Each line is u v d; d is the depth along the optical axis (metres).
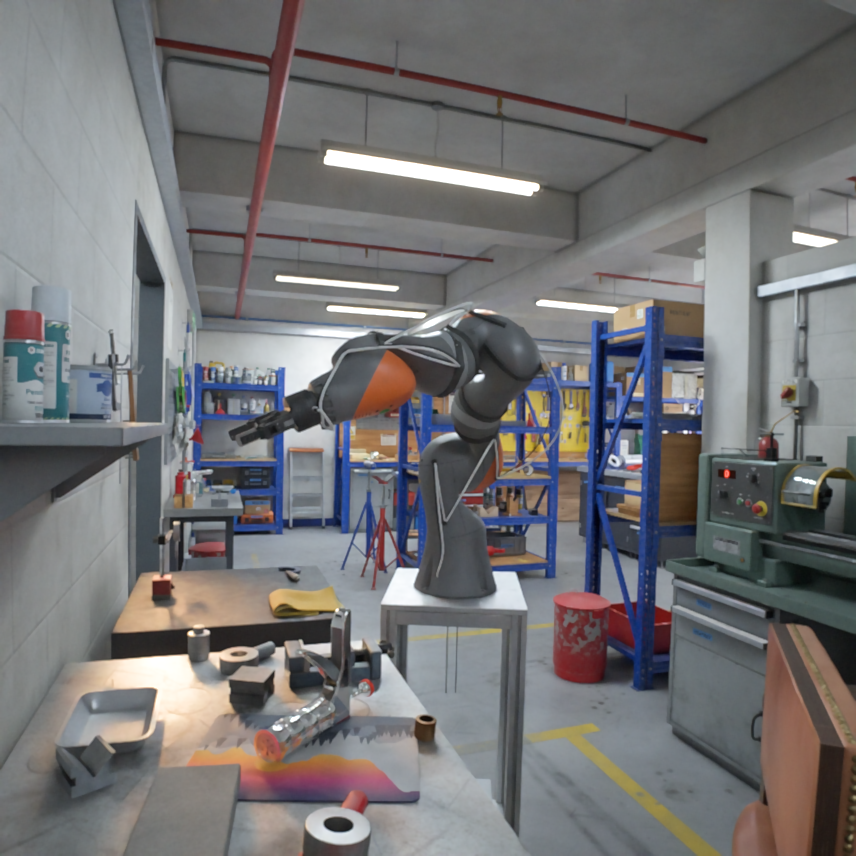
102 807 0.768
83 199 1.328
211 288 6.207
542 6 2.368
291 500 7.659
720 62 2.688
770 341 2.892
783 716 0.906
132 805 0.776
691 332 3.305
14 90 0.854
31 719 0.987
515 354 1.397
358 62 2.560
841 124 2.435
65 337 0.908
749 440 2.923
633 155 3.702
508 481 5.340
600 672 3.251
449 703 2.973
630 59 2.704
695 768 2.401
